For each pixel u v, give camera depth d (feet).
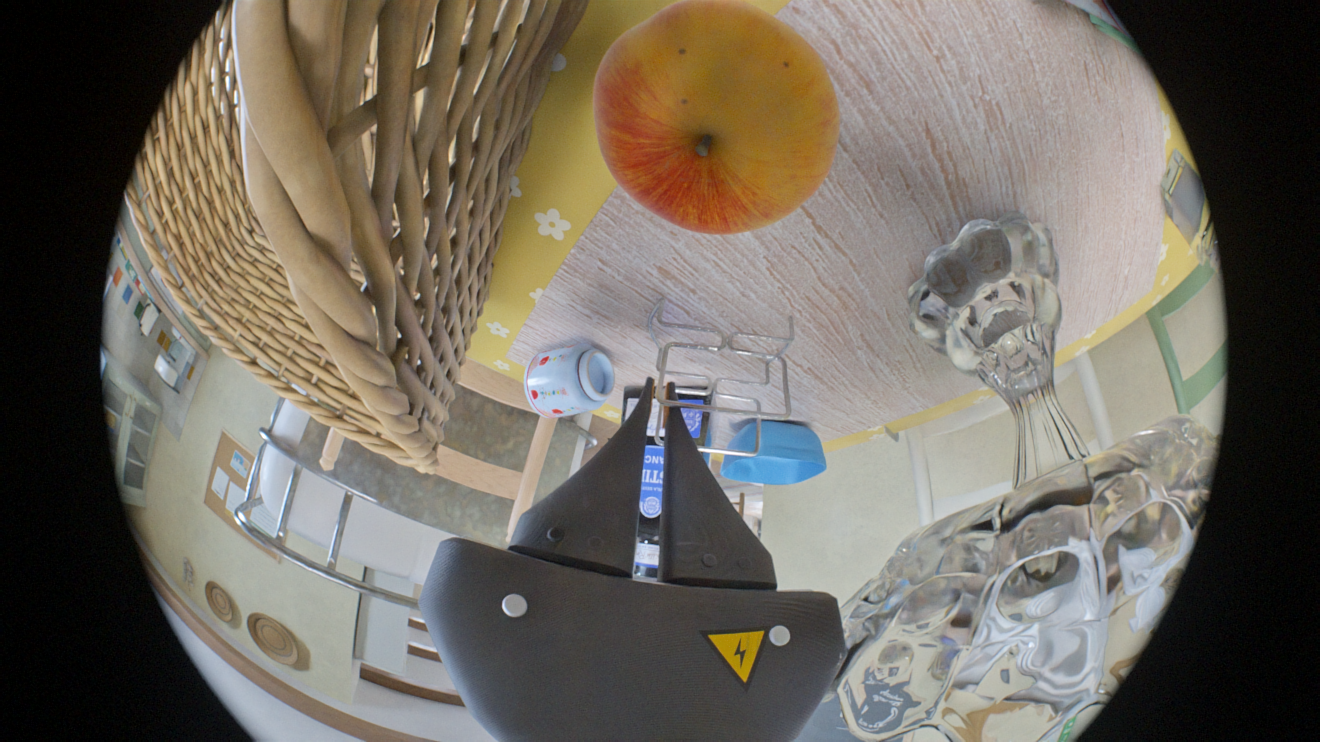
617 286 0.659
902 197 0.398
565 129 0.406
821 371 0.803
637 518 0.339
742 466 1.218
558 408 0.777
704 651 0.194
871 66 0.263
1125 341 1.024
